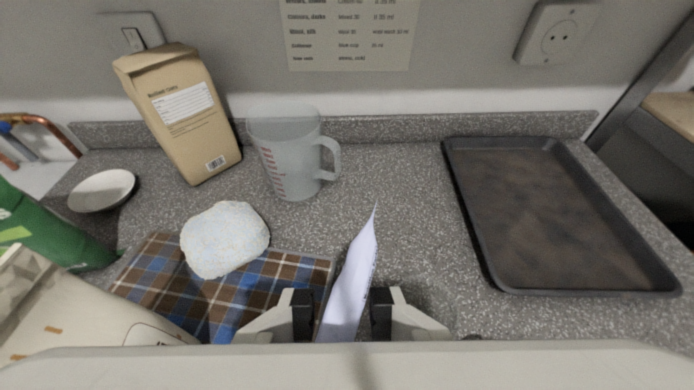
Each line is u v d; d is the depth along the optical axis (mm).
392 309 115
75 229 343
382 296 121
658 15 414
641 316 332
